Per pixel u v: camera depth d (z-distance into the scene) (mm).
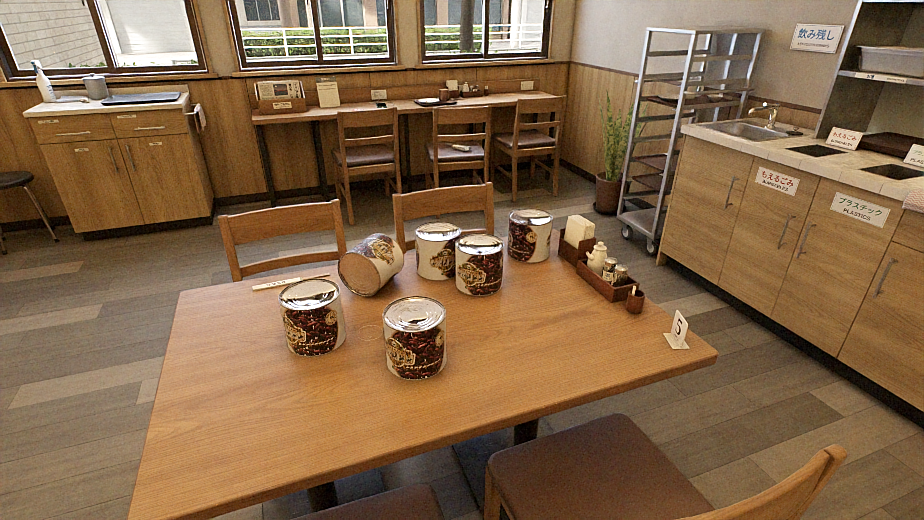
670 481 1146
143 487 814
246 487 815
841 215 1951
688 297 2680
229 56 3428
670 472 1170
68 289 2743
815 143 2268
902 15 2182
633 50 3606
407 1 3682
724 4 2852
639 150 3727
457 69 4043
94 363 2187
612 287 1296
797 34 2490
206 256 3097
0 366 2169
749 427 1867
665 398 2002
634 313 1264
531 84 4295
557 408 994
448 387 1025
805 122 2534
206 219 3503
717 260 2563
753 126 2572
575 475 1156
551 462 1191
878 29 2167
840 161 2016
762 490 1627
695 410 1944
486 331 1198
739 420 1898
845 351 2027
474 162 3534
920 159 1944
